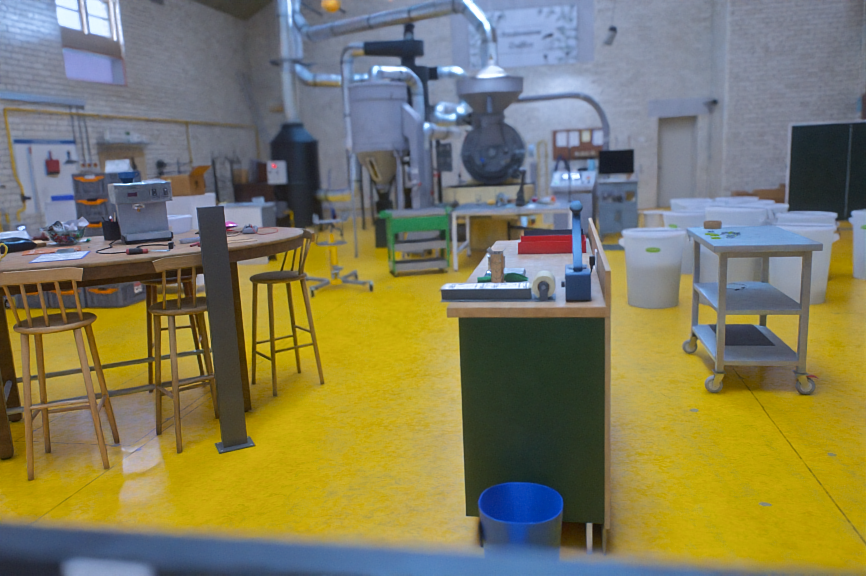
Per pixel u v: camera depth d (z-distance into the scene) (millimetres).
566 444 2414
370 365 4851
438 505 2870
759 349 4129
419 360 4916
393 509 2854
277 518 2825
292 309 4610
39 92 10190
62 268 3140
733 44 13507
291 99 13527
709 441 3366
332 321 6223
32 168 9961
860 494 2804
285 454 3439
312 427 3772
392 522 2753
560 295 2502
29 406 3244
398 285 7819
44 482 3250
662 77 15332
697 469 3083
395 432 3651
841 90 13320
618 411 3800
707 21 14953
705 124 15357
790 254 3786
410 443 3503
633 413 3762
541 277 2406
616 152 10533
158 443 3649
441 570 622
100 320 6704
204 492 3078
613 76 15513
